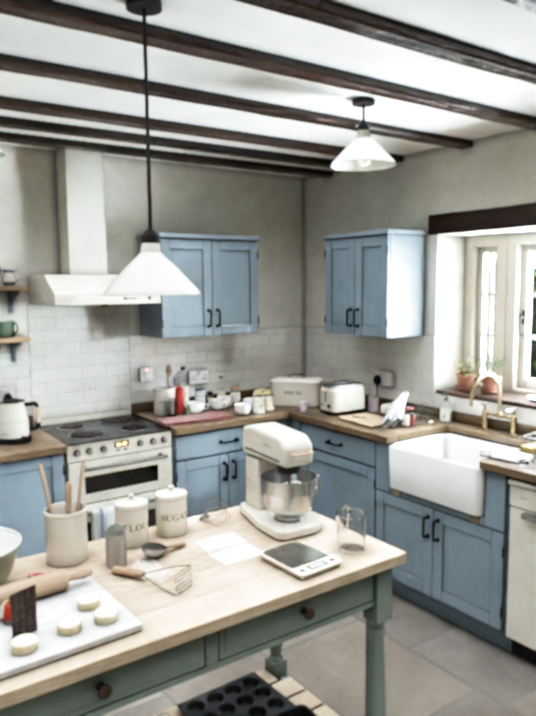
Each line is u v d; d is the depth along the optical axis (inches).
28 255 150.53
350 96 110.17
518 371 153.54
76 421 158.89
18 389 151.47
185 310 161.13
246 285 170.83
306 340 198.15
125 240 163.74
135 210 164.59
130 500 87.07
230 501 160.49
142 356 168.73
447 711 105.96
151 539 89.39
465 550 126.40
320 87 104.96
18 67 89.76
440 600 131.98
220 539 89.12
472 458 143.52
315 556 81.20
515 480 115.72
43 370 154.41
